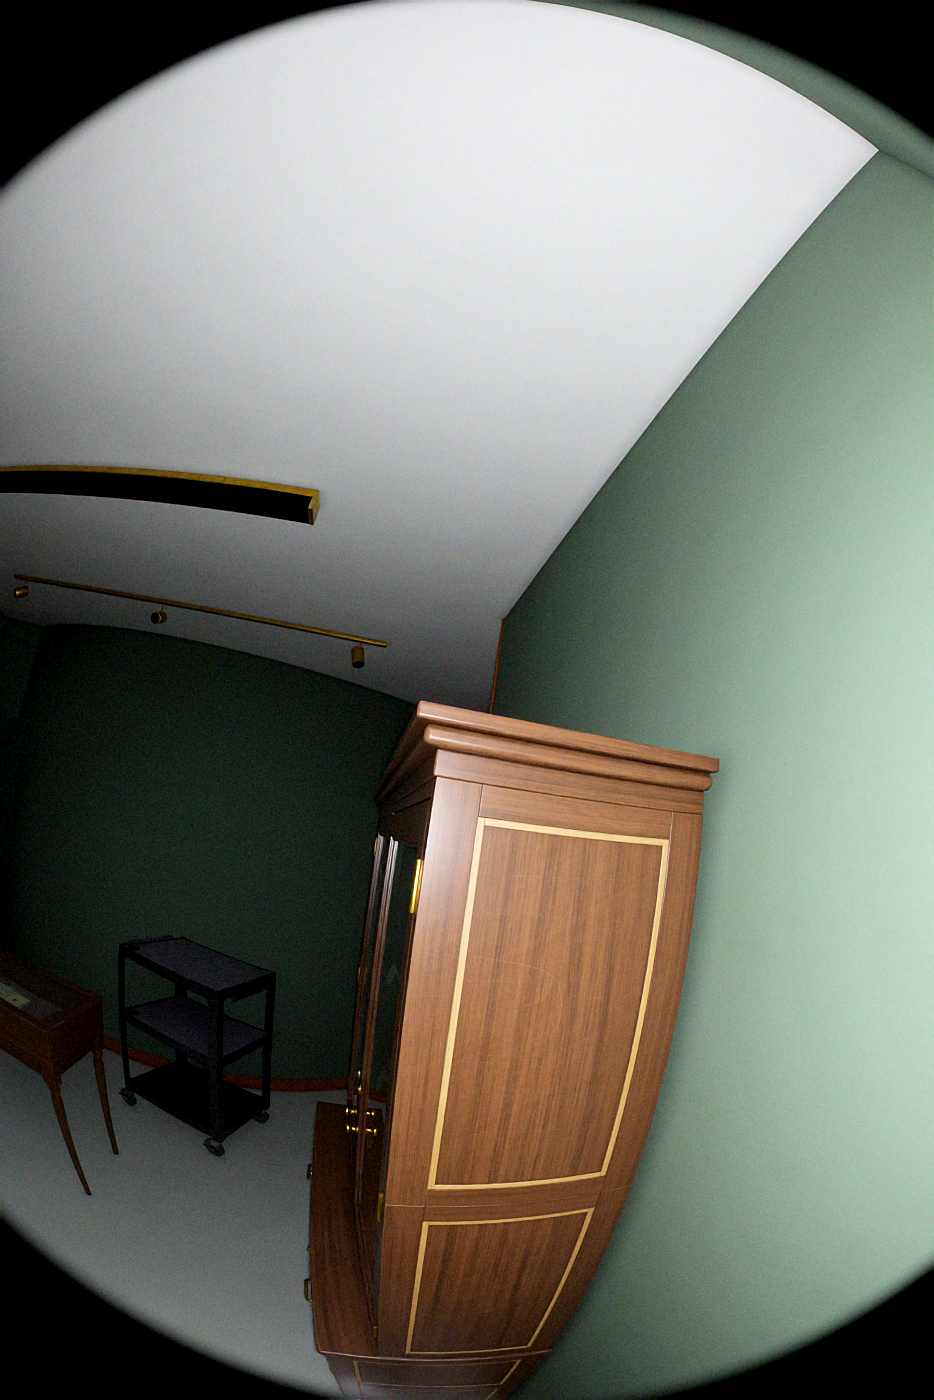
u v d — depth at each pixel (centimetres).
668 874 57.9
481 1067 47.2
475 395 100.1
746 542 63.4
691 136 32.0
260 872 276.8
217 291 67.8
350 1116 125.7
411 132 37.8
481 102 31.6
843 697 43.4
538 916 53.2
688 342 76.2
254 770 287.3
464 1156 43.3
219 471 129.6
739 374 66.2
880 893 33.5
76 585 212.9
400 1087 44.0
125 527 159.5
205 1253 70.7
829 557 47.2
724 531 69.0
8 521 145.6
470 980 49.6
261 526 159.7
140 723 265.8
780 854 47.8
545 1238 40.9
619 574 105.6
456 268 67.7
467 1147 43.7
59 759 250.7
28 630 285.1
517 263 65.6
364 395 101.8
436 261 66.2
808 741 47.5
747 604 61.9
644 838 58.3
